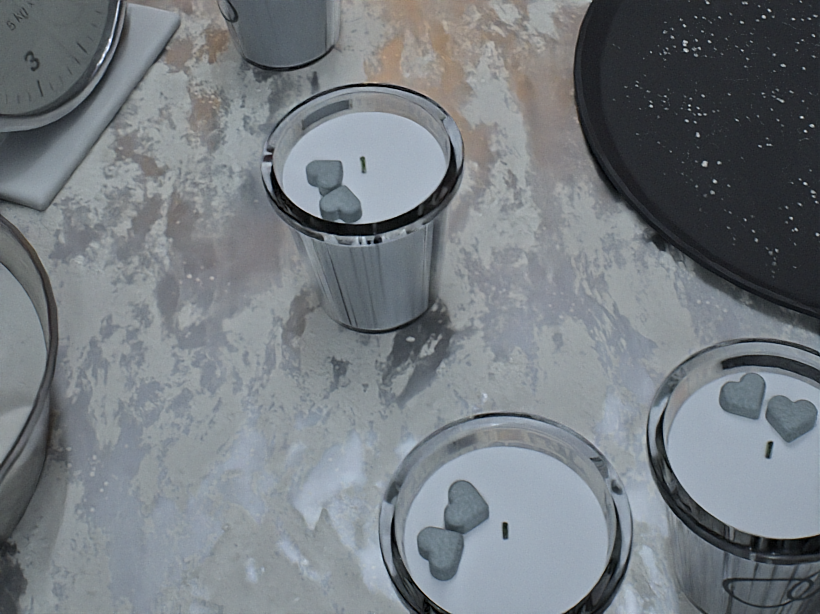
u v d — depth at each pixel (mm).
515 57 828
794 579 538
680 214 740
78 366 698
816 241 723
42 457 651
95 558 629
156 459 661
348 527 633
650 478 640
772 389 571
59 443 670
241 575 619
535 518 540
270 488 647
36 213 768
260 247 743
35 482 644
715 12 842
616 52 824
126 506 646
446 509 536
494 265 726
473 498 538
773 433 558
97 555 630
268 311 714
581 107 782
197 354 700
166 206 765
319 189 653
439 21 852
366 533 630
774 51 817
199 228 754
